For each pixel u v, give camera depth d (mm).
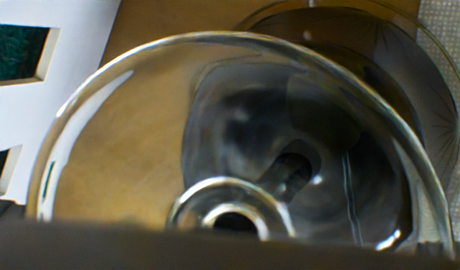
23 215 141
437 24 237
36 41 251
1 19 170
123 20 260
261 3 249
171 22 256
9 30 246
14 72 247
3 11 169
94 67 253
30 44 249
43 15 193
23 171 223
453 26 236
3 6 168
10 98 192
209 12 253
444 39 237
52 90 221
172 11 256
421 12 237
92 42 240
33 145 223
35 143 224
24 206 144
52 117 230
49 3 193
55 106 229
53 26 202
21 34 245
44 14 193
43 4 190
